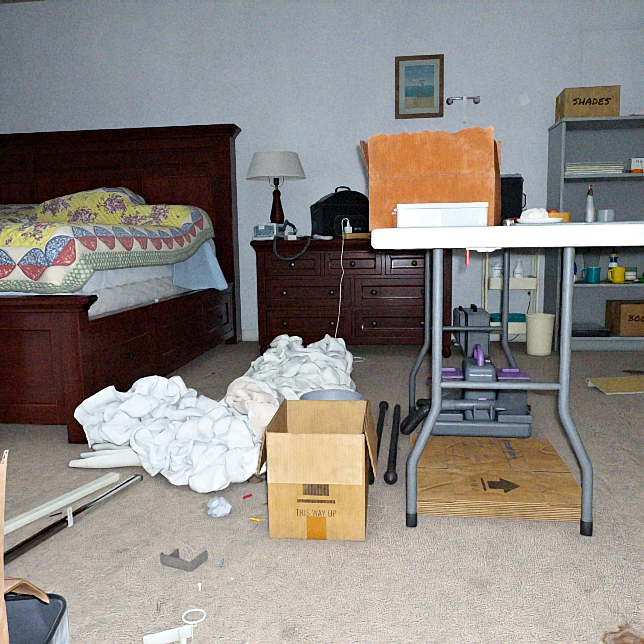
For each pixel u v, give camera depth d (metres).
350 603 1.212
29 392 2.227
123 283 2.715
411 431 2.169
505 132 4.044
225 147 4.114
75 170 4.287
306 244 3.611
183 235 3.461
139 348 2.709
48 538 1.500
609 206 3.998
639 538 1.449
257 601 1.224
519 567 1.333
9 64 4.393
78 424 2.198
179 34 4.217
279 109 4.204
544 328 3.661
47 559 1.399
